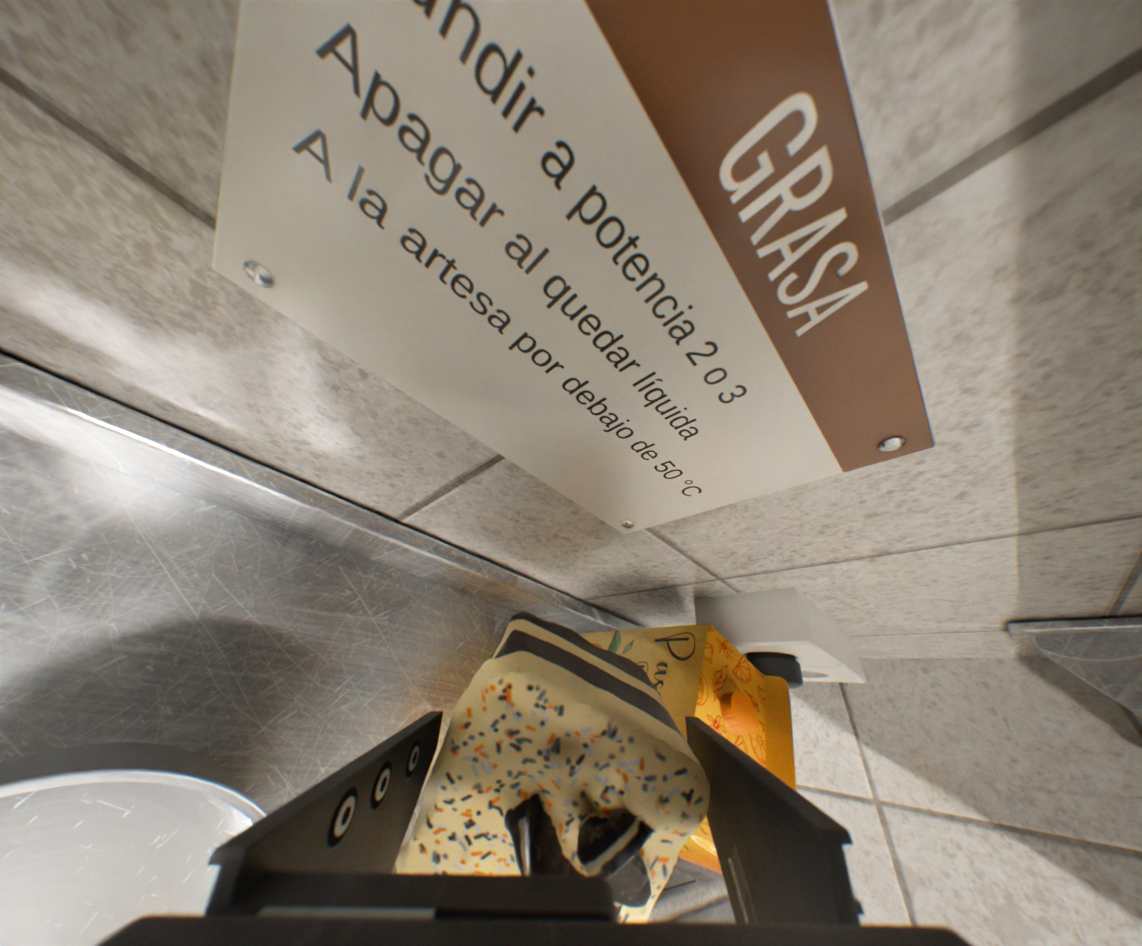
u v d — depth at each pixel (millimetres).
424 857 98
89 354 146
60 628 164
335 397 150
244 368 142
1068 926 257
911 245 82
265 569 224
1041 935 262
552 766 91
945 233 80
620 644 258
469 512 223
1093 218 75
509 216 84
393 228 89
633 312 99
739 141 69
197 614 196
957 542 183
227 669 197
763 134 68
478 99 68
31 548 166
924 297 91
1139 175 69
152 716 174
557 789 93
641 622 395
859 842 341
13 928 131
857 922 50
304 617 229
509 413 139
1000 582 214
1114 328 91
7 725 147
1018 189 72
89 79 76
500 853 98
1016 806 295
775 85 62
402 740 90
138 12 67
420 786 102
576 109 68
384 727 239
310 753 209
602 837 86
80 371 156
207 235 100
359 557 265
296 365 137
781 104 64
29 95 79
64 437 170
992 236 79
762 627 258
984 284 87
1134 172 68
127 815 155
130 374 153
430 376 128
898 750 354
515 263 92
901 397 112
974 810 307
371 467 193
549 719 91
